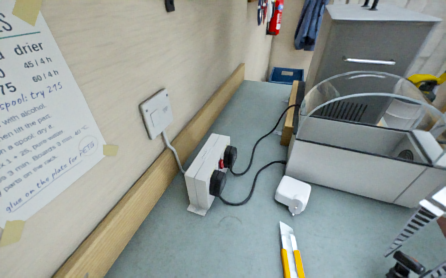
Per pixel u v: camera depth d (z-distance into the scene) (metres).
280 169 0.532
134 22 0.314
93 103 0.277
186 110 0.546
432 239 0.377
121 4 0.285
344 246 0.372
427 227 0.396
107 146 0.314
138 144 0.386
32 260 0.245
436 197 0.297
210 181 0.392
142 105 0.359
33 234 0.239
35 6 0.194
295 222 0.413
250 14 0.960
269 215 0.427
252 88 0.953
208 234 0.399
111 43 0.283
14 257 0.225
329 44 0.425
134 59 0.330
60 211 0.265
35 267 0.250
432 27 0.351
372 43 0.396
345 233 0.392
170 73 0.436
